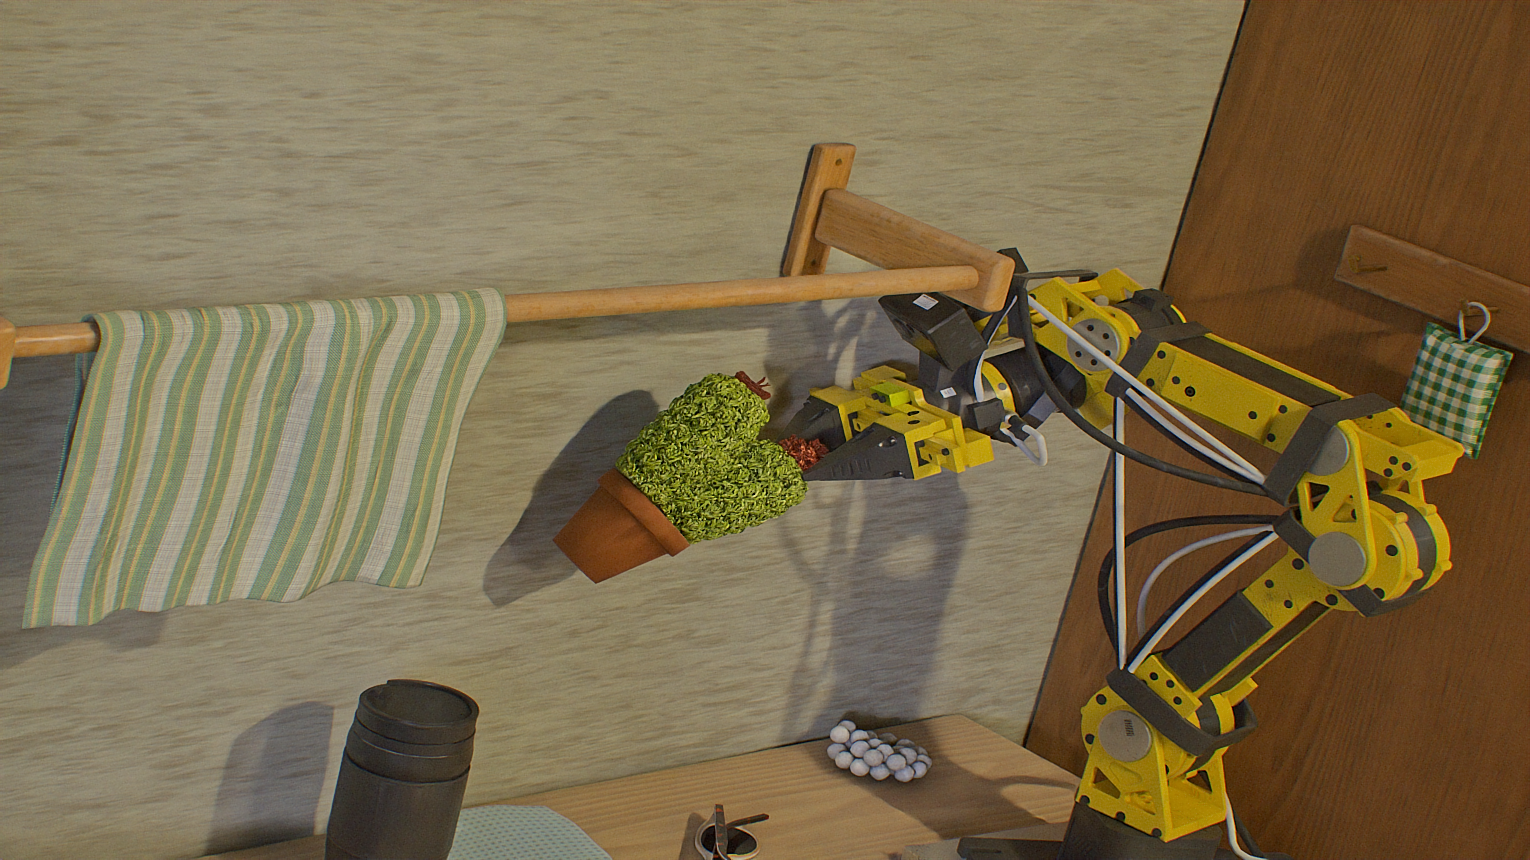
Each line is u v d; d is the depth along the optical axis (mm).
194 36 2012
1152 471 2744
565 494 2386
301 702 2309
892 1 2381
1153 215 2676
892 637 2698
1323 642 2642
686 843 2455
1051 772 2700
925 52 2425
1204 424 2702
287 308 1931
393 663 2350
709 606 2538
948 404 2396
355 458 2002
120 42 1981
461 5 2133
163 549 1938
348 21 2081
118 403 1869
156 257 2066
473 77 2165
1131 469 2759
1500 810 2543
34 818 2200
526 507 2367
